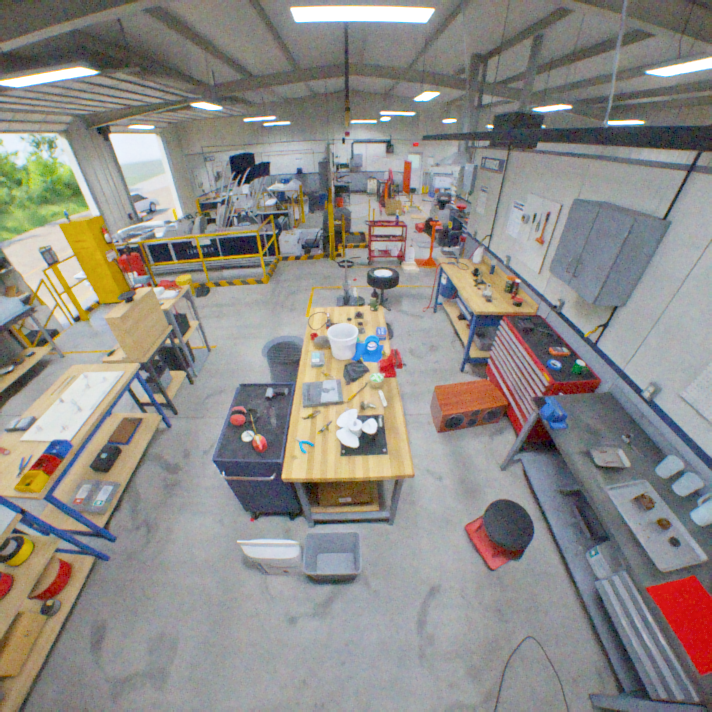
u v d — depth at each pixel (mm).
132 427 2629
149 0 2556
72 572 1702
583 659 1461
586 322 2299
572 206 1995
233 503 2322
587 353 2302
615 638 1395
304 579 1891
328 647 1581
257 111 12189
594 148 8768
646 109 6728
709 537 1200
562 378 2157
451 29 4842
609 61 4792
